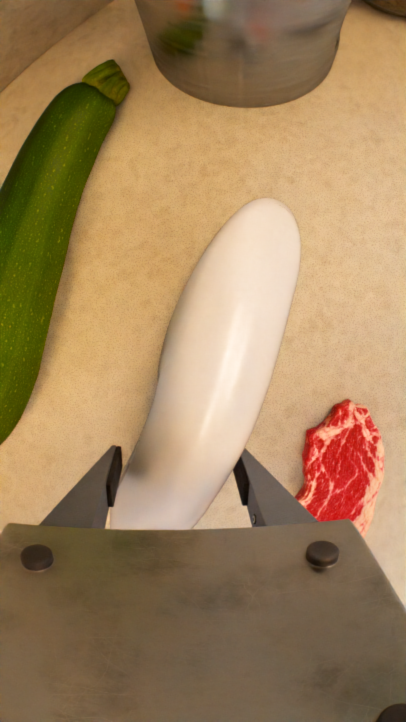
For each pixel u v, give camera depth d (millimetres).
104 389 203
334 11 110
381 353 193
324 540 75
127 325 200
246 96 171
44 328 176
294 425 200
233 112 185
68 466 209
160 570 67
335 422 189
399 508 201
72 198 171
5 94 190
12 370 163
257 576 66
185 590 62
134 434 205
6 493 213
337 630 52
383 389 195
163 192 192
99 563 68
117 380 203
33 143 156
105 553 71
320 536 76
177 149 189
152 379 201
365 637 50
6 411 167
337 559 68
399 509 201
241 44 127
